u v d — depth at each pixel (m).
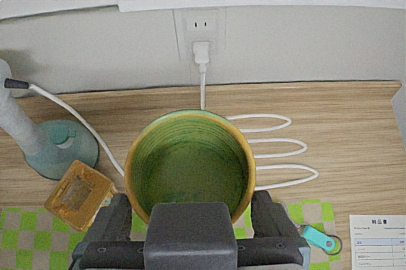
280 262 0.134
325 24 0.450
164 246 0.108
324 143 0.568
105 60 0.507
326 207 0.520
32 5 0.111
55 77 0.538
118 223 0.187
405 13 0.424
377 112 0.591
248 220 0.516
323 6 0.419
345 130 0.577
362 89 0.565
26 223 0.519
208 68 0.539
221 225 0.120
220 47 0.483
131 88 0.582
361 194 0.528
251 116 0.588
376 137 0.570
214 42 0.471
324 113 0.592
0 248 0.501
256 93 0.569
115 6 0.408
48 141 0.503
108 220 0.188
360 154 0.557
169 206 0.136
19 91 0.567
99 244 0.146
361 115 0.589
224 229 0.118
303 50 0.503
